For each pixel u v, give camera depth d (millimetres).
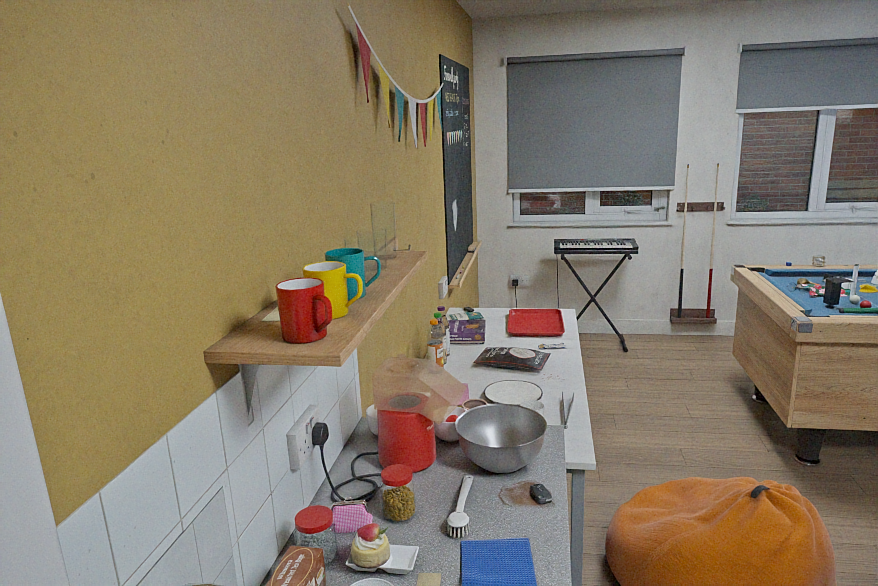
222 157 1119
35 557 558
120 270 853
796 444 3442
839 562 2559
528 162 4954
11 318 680
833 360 2997
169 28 960
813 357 3008
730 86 4591
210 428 1077
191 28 1019
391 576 1285
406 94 2433
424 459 1643
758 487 2220
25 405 548
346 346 1055
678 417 3790
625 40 4620
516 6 4255
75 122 770
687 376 4350
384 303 1294
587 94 4751
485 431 1765
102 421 821
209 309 1079
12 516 533
